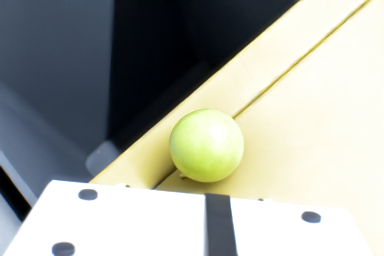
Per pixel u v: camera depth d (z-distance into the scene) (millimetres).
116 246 168
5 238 611
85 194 194
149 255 165
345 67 350
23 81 1106
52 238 169
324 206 324
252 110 351
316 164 333
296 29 364
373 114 337
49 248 163
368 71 346
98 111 1328
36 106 1179
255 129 346
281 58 359
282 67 357
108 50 1206
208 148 309
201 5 1182
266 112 349
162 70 1384
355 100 342
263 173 337
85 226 178
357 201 322
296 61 358
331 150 334
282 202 329
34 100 1163
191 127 313
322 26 361
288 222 194
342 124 338
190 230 182
